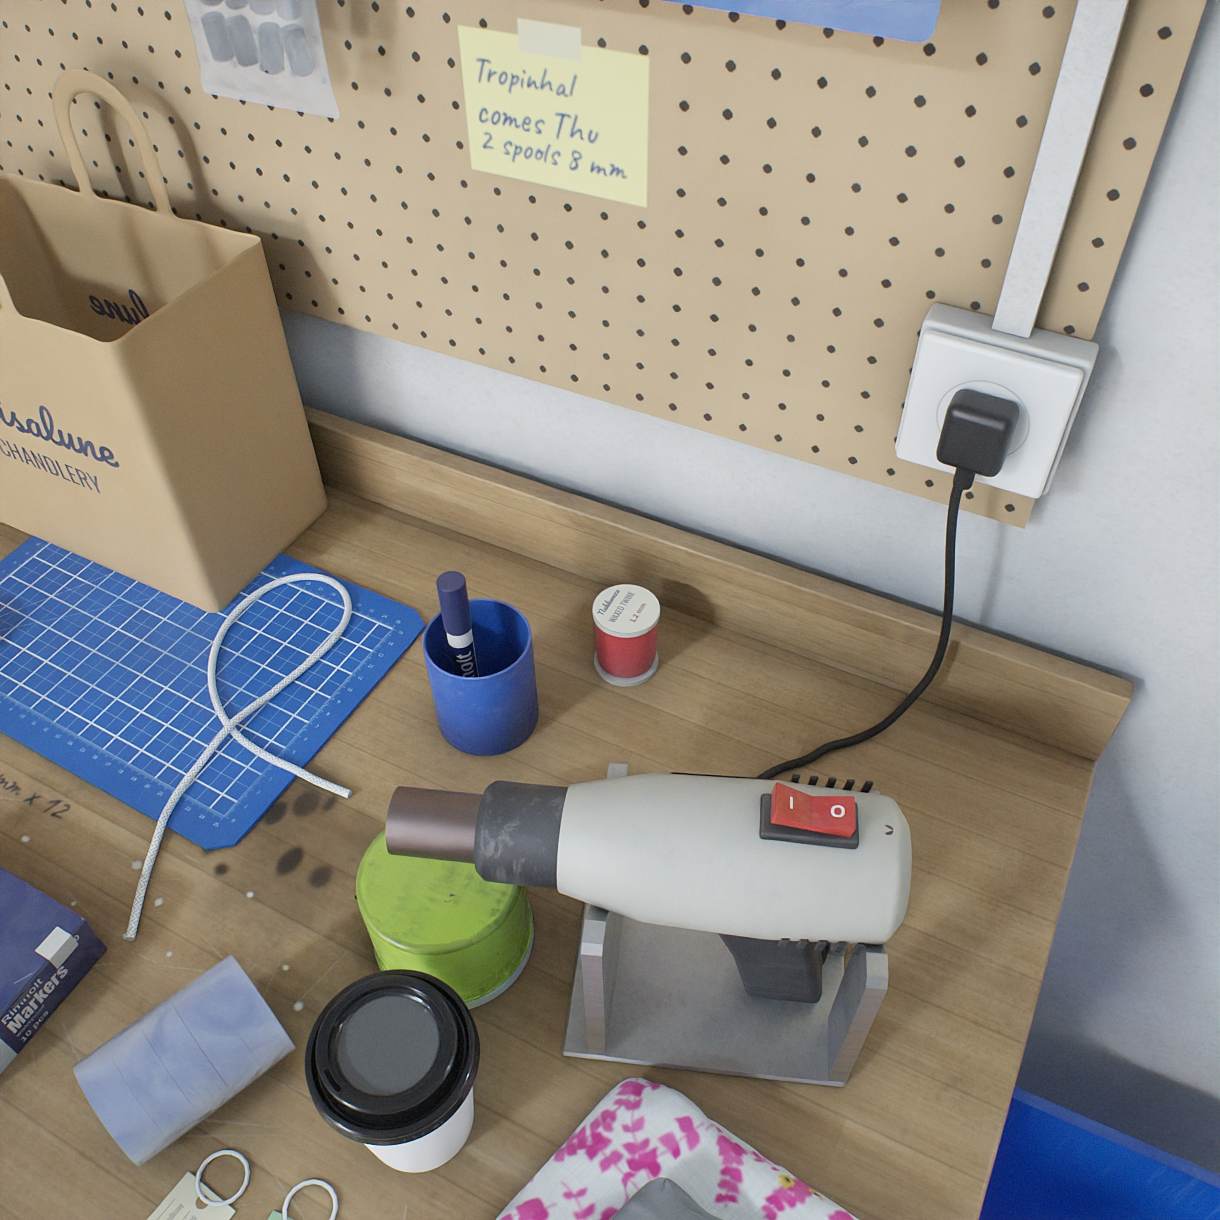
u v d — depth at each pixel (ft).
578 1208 1.729
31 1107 1.925
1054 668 2.327
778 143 1.854
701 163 1.947
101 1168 1.854
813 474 2.396
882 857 1.627
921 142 1.739
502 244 2.282
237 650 2.673
